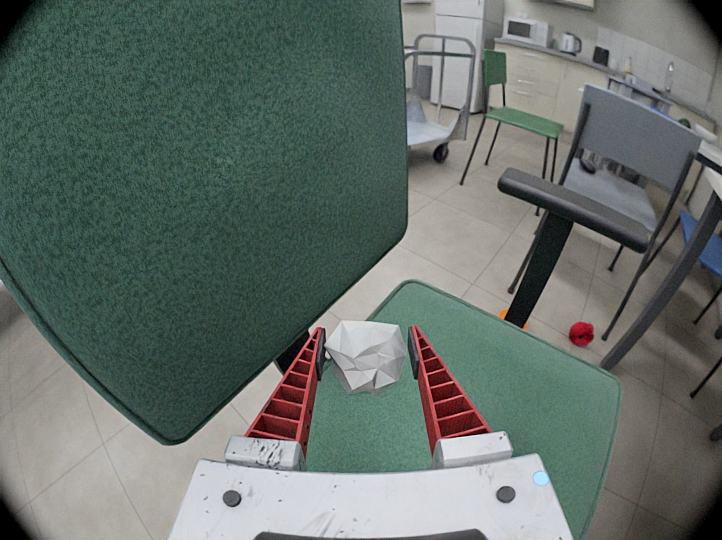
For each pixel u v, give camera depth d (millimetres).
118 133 128
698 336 872
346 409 368
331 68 238
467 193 1697
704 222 428
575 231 1447
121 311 159
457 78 2871
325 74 236
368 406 371
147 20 112
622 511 488
